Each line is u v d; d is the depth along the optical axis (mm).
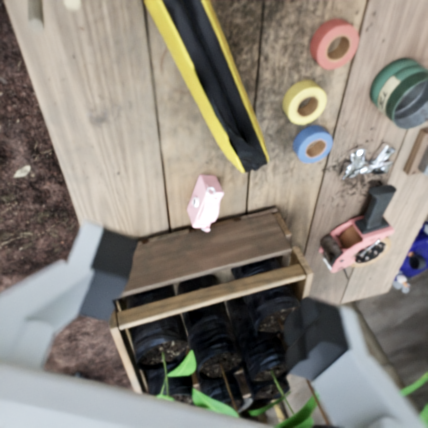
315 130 704
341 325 123
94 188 676
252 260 733
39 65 524
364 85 688
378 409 110
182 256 739
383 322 3439
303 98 640
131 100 589
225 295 682
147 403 74
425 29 648
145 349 660
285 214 859
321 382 124
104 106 584
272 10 559
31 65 522
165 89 592
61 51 520
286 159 752
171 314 669
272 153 732
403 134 794
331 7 580
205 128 655
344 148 775
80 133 602
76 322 2267
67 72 539
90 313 110
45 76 535
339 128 737
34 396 67
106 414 70
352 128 746
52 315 95
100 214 717
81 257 101
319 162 780
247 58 596
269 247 746
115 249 107
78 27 507
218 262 727
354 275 1112
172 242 761
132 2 505
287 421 661
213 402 642
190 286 850
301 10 570
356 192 874
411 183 905
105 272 101
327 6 578
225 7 538
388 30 631
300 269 712
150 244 760
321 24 592
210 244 755
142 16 519
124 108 595
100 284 103
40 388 69
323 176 815
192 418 76
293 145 729
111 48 534
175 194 734
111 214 724
